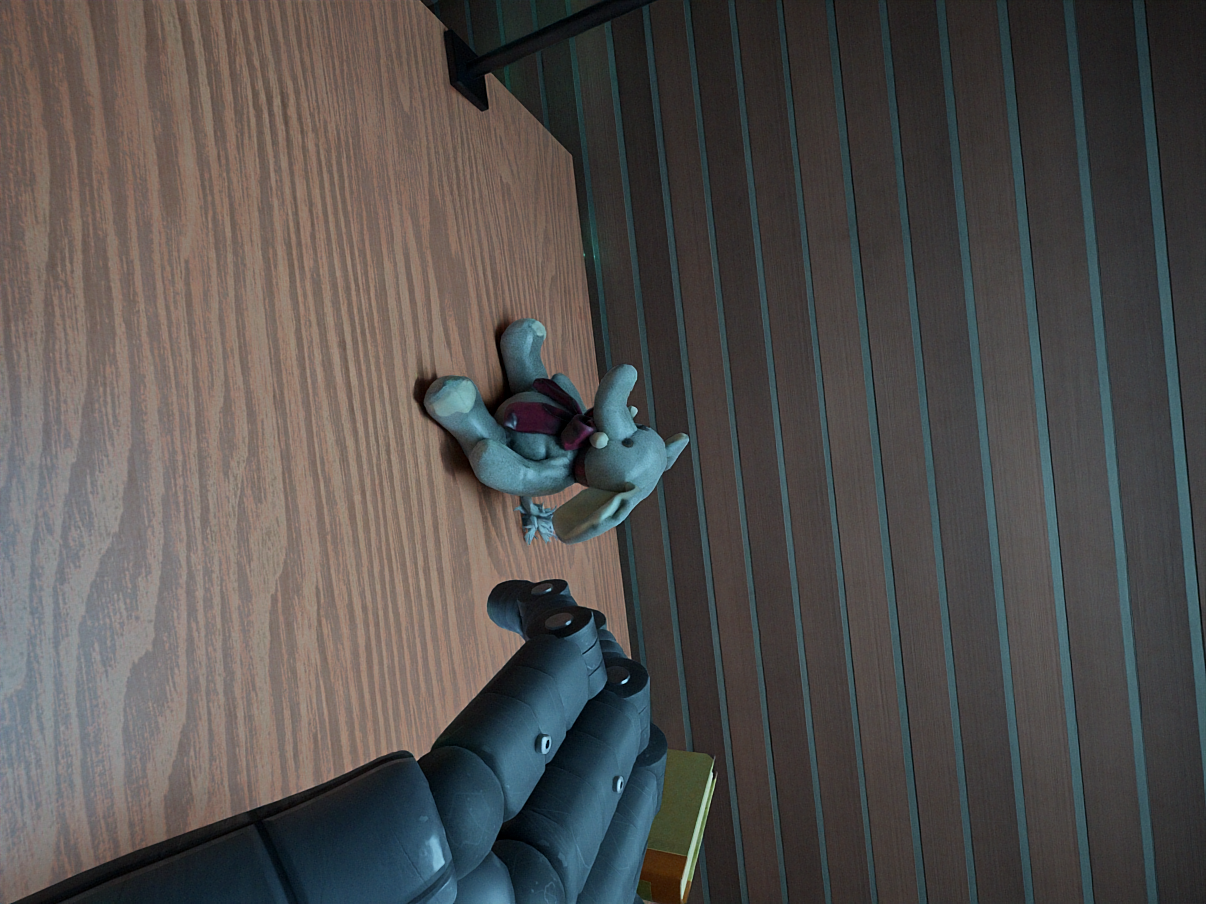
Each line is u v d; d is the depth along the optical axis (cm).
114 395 27.3
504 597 12.6
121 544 27.0
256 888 5.2
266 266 35.8
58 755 24.0
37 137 25.5
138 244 29.0
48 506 24.6
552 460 53.2
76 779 24.5
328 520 38.3
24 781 23.0
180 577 29.2
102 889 5.1
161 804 27.4
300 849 5.5
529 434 53.7
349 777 6.4
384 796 6.0
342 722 37.7
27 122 25.2
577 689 9.0
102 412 26.8
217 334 32.4
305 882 5.3
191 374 30.8
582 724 9.9
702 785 47.4
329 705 36.9
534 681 8.3
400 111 49.8
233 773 30.8
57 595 24.5
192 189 31.8
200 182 32.3
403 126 50.0
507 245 65.7
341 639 38.3
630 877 9.8
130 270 28.5
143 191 29.4
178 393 30.1
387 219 46.8
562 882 7.6
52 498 24.7
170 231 30.5
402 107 50.1
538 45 56.2
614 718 10.2
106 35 28.5
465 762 6.8
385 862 5.6
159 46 30.9
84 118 27.3
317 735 35.8
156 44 30.8
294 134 38.8
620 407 52.4
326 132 41.6
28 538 23.8
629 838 10.0
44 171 25.6
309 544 36.7
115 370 27.4
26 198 24.9
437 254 52.8
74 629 25.0
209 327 32.0
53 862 23.6
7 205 24.3
